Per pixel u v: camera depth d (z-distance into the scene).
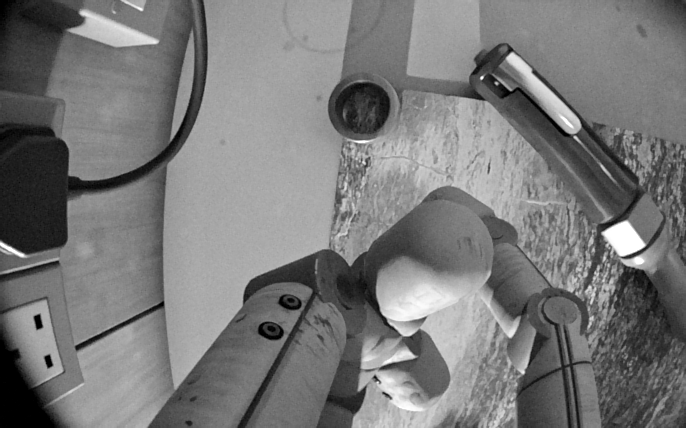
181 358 0.241
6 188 0.069
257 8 0.225
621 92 0.196
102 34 0.147
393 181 0.215
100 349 0.178
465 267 0.061
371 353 0.076
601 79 0.198
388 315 0.074
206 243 0.233
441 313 0.213
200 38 0.151
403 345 0.084
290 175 0.224
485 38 0.207
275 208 0.226
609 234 0.175
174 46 0.239
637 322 0.195
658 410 0.190
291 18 0.222
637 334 0.195
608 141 0.197
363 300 0.073
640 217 0.161
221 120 0.229
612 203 0.165
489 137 0.207
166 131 0.252
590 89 0.199
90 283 0.176
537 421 0.056
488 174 0.208
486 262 0.065
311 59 0.220
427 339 0.095
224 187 0.230
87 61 0.157
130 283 0.220
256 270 0.229
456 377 0.213
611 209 0.166
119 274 0.207
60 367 0.105
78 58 0.148
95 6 0.116
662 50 0.189
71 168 0.158
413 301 0.067
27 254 0.078
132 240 0.223
